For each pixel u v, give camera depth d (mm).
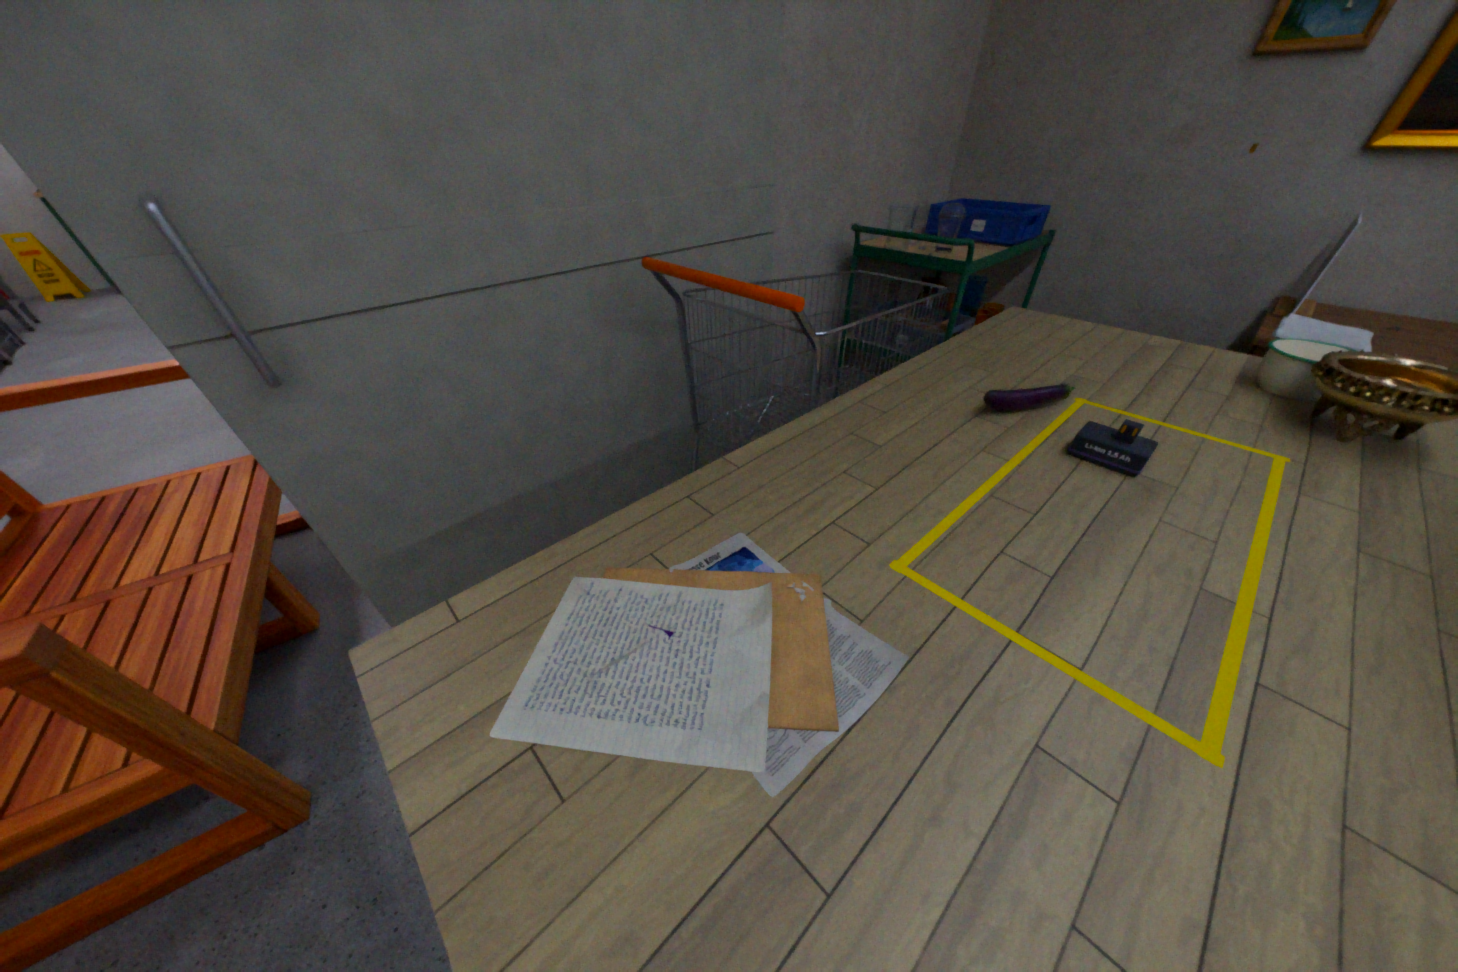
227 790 956
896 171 1959
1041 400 960
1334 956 336
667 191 1239
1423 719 467
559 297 1172
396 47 795
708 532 694
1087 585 607
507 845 394
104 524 1446
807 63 1436
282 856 1061
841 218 1858
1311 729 461
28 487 2186
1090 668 515
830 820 405
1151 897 363
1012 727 466
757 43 1224
